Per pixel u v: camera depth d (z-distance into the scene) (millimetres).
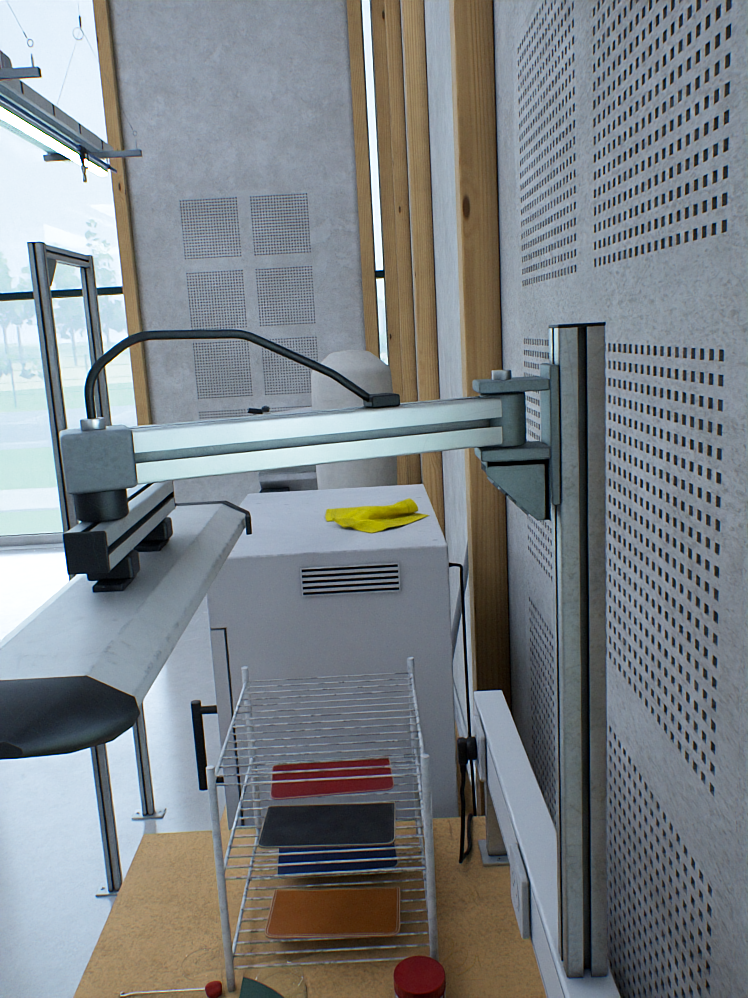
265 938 1321
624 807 1318
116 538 630
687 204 935
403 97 5623
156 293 7505
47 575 6967
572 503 750
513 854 1049
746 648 847
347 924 1286
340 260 7464
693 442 966
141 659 538
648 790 1191
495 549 2331
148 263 7457
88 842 3198
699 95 886
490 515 2313
